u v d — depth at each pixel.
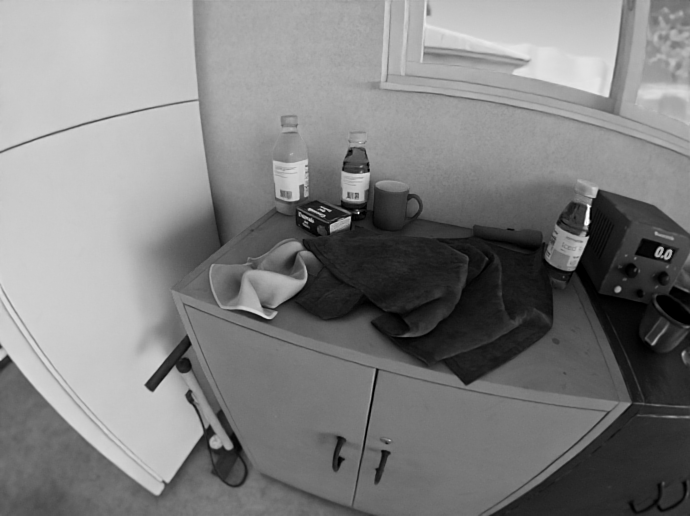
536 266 0.540
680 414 0.256
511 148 0.592
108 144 0.523
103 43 0.433
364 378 0.408
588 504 0.437
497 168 0.624
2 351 0.358
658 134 0.480
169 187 0.726
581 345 0.378
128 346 0.660
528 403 0.335
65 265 0.474
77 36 0.374
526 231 0.614
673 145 0.421
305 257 0.529
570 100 0.581
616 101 0.517
